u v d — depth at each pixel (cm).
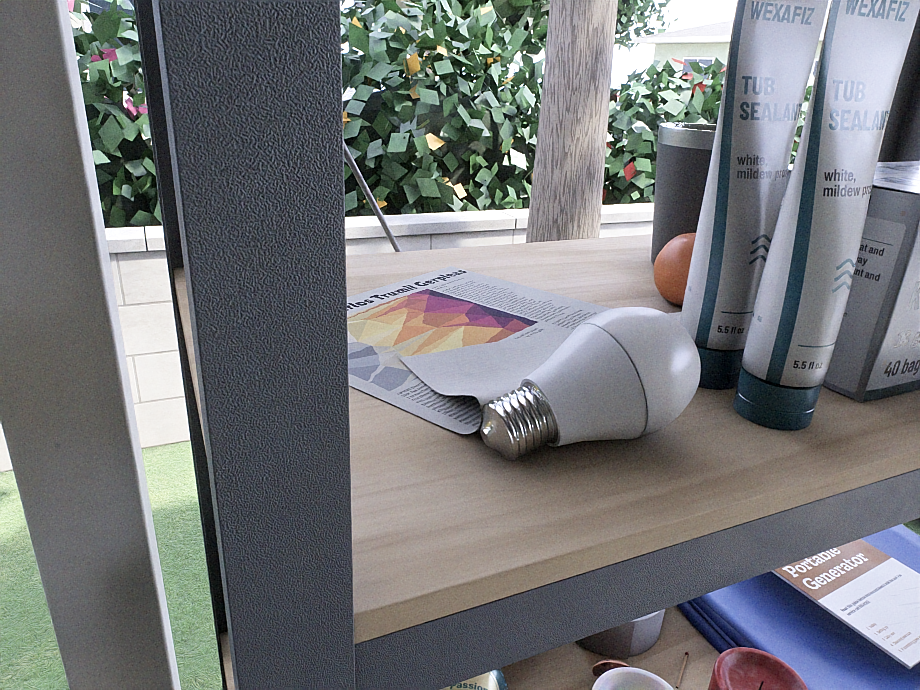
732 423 32.1
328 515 17.7
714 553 26.7
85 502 56.8
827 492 28.6
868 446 30.7
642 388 26.9
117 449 56.3
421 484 26.3
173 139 13.3
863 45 26.5
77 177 47.6
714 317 34.1
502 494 25.9
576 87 226.4
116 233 236.4
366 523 23.9
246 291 14.6
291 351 15.5
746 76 30.2
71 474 55.4
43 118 45.5
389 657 21.2
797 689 49.7
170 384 257.7
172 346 252.5
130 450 56.8
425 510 24.8
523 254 59.8
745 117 30.7
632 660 65.4
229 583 17.2
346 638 19.7
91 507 57.2
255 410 15.7
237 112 13.2
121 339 59.2
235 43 12.7
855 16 25.8
